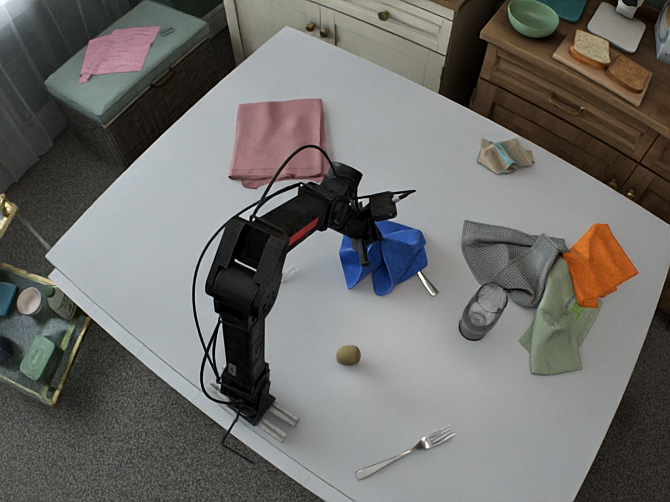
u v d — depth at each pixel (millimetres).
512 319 1100
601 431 981
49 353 1640
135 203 1233
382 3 1561
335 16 1713
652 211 1456
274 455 972
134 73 1888
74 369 1795
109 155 2108
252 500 1604
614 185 1447
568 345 1068
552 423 993
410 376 1044
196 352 1063
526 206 1234
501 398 1020
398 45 1661
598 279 1130
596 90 1249
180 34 1994
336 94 1397
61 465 1626
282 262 691
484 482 942
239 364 820
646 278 1145
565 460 957
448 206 1231
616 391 1020
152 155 1302
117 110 1858
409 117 1360
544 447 971
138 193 1247
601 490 1597
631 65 1253
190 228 1200
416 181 1264
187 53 2032
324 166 1271
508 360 1058
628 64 1254
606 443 1676
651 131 1249
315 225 833
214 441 1693
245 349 775
